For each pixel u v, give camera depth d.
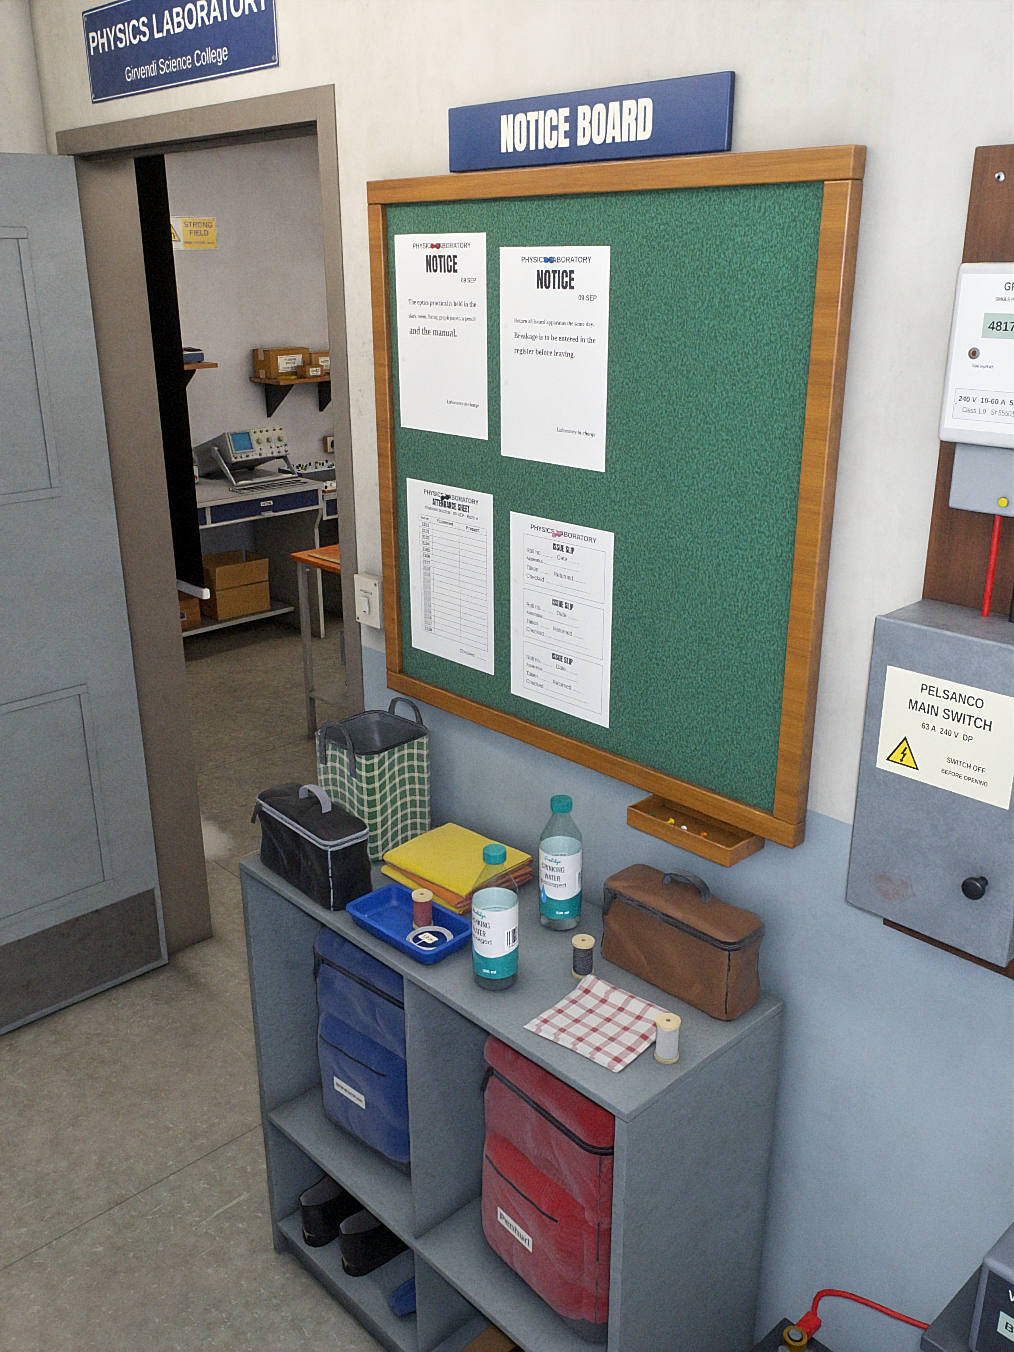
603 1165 1.621
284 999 2.163
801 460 1.423
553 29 1.562
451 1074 1.875
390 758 1.989
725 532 1.530
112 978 3.146
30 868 2.908
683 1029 1.589
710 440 1.513
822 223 1.318
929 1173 1.558
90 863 3.018
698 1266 1.665
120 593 2.894
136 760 3.037
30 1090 2.778
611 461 1.643
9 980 2.941
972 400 1.194
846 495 1.410
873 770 1.325
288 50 1.970
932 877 1.303
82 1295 2.230
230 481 5.627
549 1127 1.684
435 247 1.786
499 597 1.882
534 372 1.708
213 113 2.162
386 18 1.784
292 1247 2.311
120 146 2.428
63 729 2.878
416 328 1.872
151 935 3.198
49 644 2.801
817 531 1.416
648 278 1.524
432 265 1.811
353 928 1.832
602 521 1.682
